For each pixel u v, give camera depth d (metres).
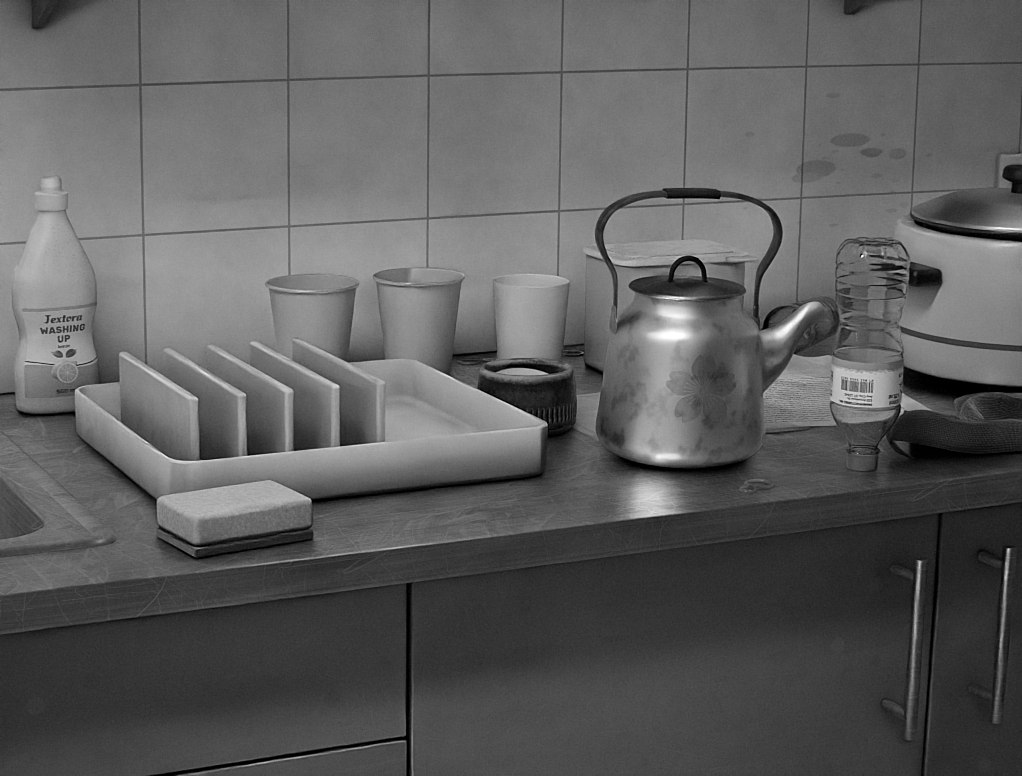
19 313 2.079
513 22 2.330
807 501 1.863
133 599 1.622
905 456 1.993
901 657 1.996
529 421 1.940
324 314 2.164
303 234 2.281
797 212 2.533
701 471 1.938
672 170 2.451
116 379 2.229
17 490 1.842
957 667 2.027
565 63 2.366
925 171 2.597
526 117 2.361
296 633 1.730
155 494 1.814
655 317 1.919
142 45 2.165
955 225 2.224
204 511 1.673
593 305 2.446
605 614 1.849
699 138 2.457
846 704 1.980
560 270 2.419
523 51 2.342
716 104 2.456
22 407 2.100
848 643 1.966
